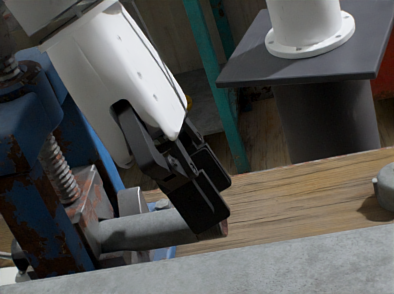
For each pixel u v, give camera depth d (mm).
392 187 607
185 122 521
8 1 449
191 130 525
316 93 931
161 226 588
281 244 245
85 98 444
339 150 983
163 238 589
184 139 534
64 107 598
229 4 2432
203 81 2465
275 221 656
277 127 2456
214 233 581
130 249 600
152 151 435
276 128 2453
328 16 900
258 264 240
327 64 878
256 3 2437
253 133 2471
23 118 485
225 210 485
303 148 1002
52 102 533
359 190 656
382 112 2338
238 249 251
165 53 2570
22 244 527
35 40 2595
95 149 622
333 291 220
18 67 523
